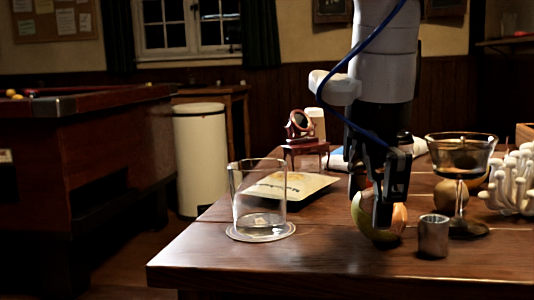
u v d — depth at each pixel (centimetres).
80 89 283.8
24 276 233.3
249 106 469.8
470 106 429.4
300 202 80.2
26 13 497.0
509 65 322.4
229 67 465.4
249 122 472.8
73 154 195.5
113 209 217.1
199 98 399.9
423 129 441.2
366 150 56.2
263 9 437.6
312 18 442.3
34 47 503.9
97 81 497.0
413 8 50.4
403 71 52.1
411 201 78.0
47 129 187.1
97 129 212.2
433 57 426.9
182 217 308.9
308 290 54.2
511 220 67.3
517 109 311.3
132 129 242.4
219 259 58.6
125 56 472.5
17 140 190.7
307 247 61.1
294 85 457.2
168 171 283.6
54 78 506.1
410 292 51.9
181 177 305.1
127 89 234.2
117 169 228.3
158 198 284.3
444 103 433.3
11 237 199.5
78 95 200.9
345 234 64.9
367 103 53.4
